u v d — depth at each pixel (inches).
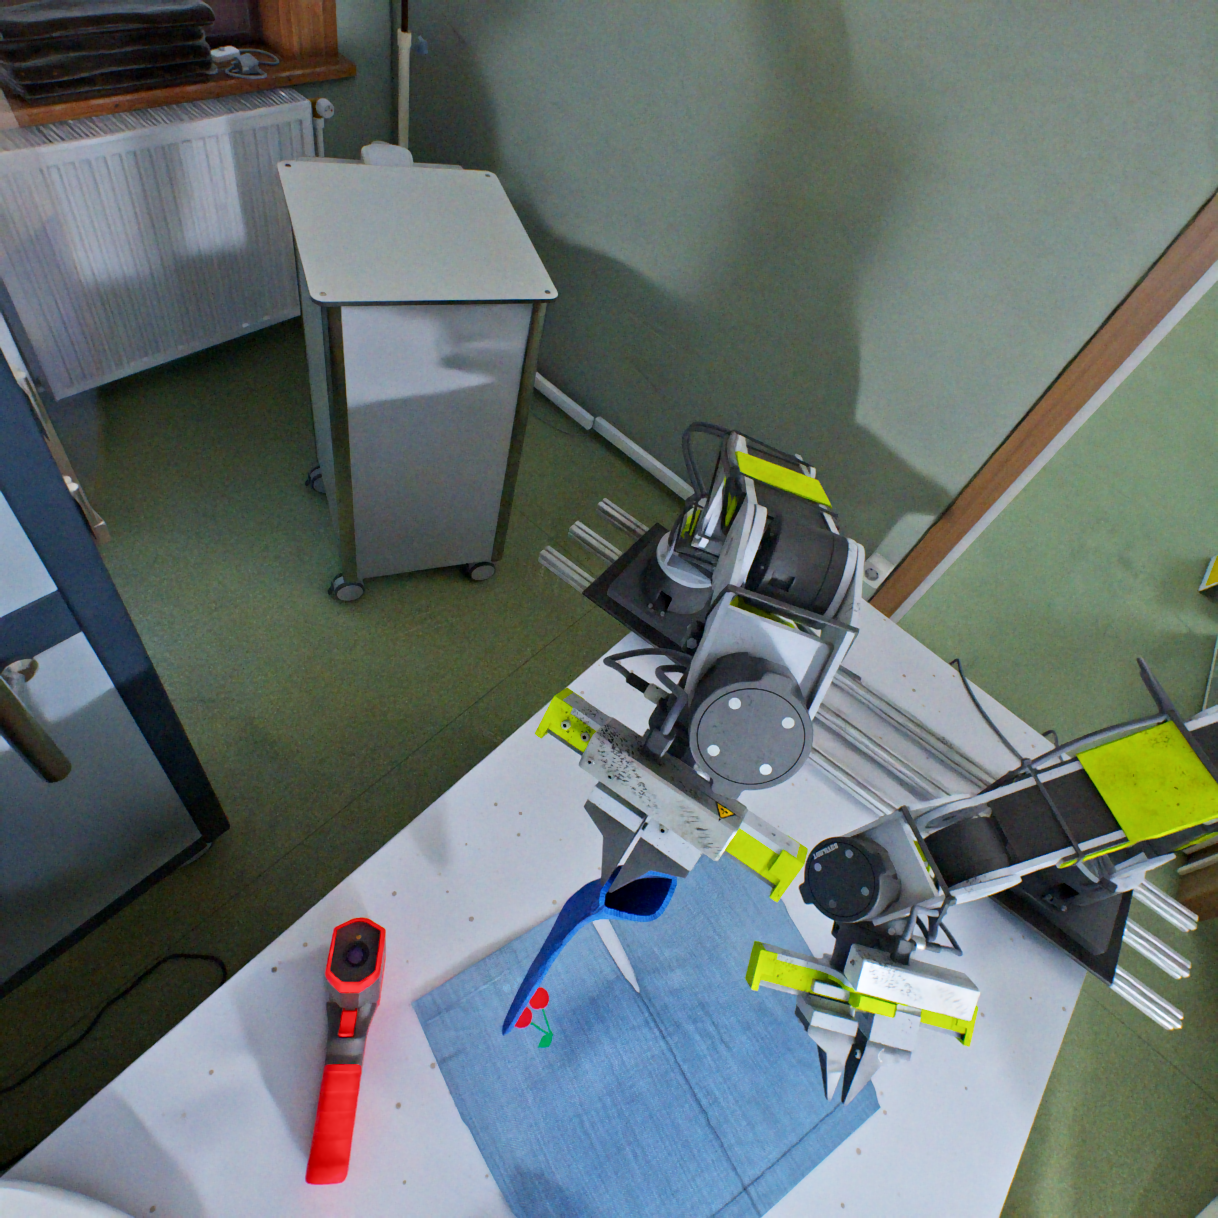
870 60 56.42
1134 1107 64.83
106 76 65.34
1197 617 105.51
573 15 69.63
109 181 67.93
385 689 71.87
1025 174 53.96
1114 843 21.86
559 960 30.49
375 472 63.57
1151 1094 65.79
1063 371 58.96
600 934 31.52
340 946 25.80
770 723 14.91
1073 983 34.91
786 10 58.26
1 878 40.30
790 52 59.61
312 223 53.88
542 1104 27.51
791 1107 29.28
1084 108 50.04
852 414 72.54
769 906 33.71
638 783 15.95
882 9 54.31
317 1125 24.75
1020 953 35.18
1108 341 55.60
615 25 67.57
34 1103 49.34
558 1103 27.64
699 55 64.23
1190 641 102.19
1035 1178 59.93
